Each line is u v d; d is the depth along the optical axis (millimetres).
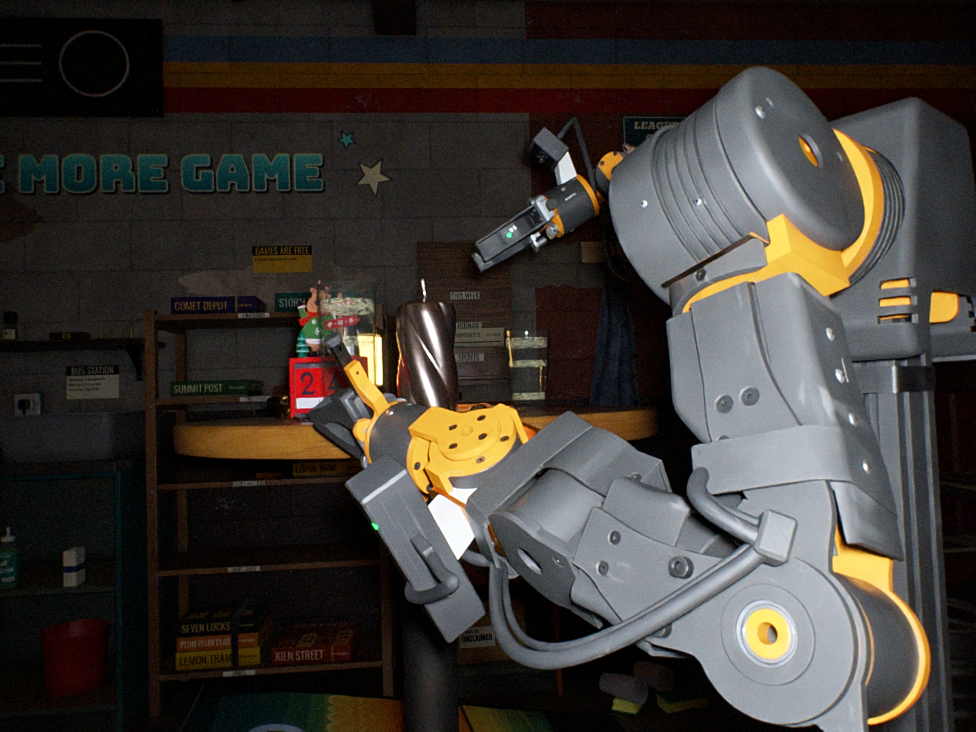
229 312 2571
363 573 2844
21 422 2290
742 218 327
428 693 900
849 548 308
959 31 3150
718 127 325
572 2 3014
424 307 770
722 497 307
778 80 349
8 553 2325
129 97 2835
